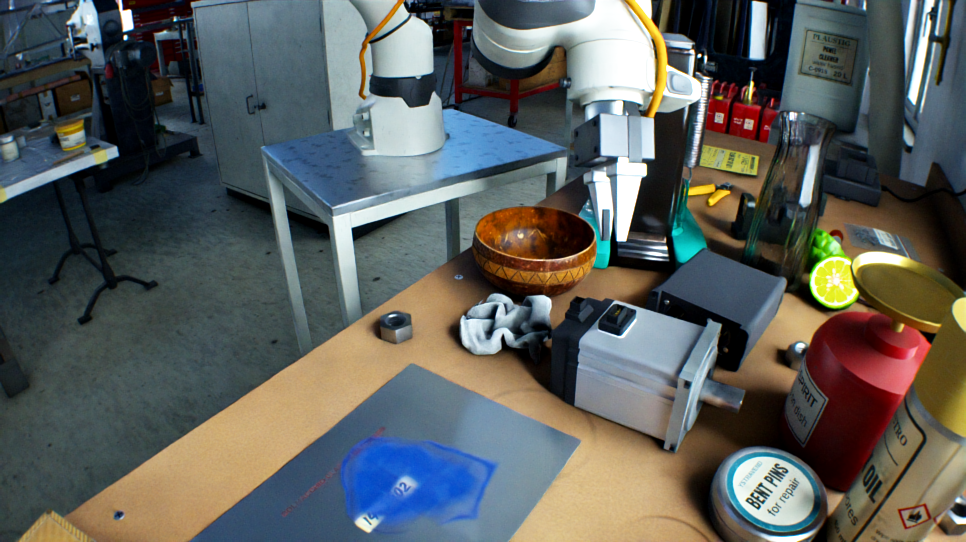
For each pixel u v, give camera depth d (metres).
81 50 3.536
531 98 5.401
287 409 0.435
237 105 2.687
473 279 0.619
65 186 3.509
